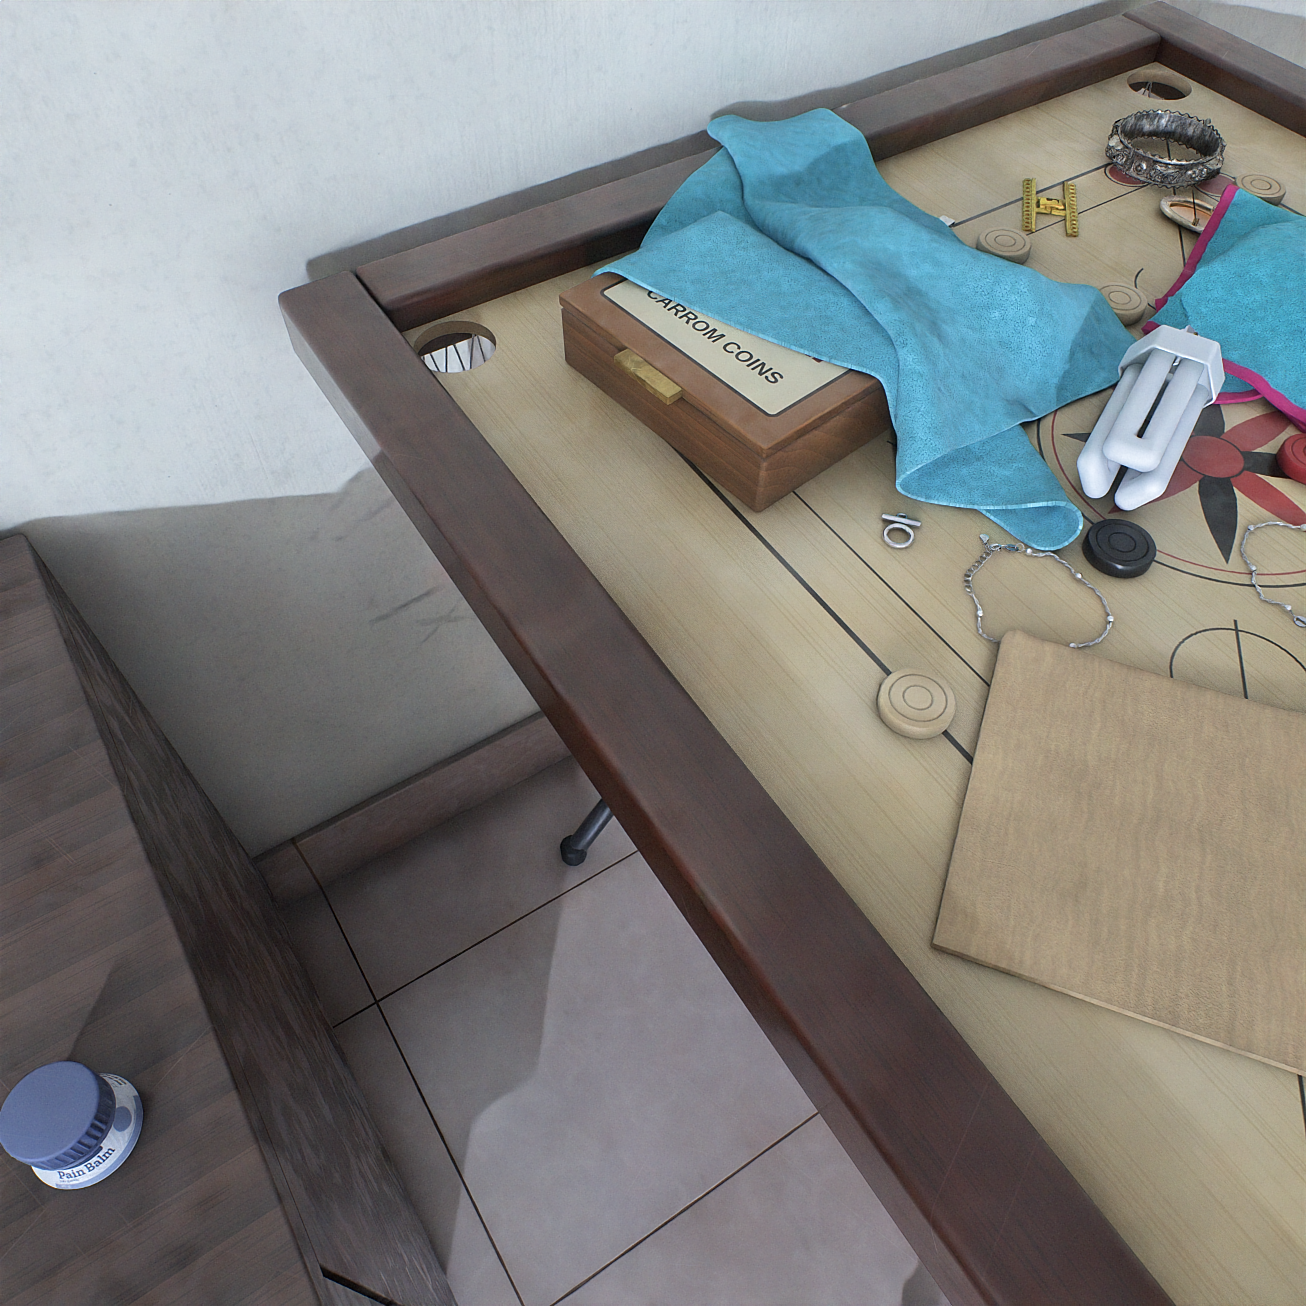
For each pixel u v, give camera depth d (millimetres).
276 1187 405
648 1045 972
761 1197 898
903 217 553
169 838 569
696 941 1032
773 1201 896
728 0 634
